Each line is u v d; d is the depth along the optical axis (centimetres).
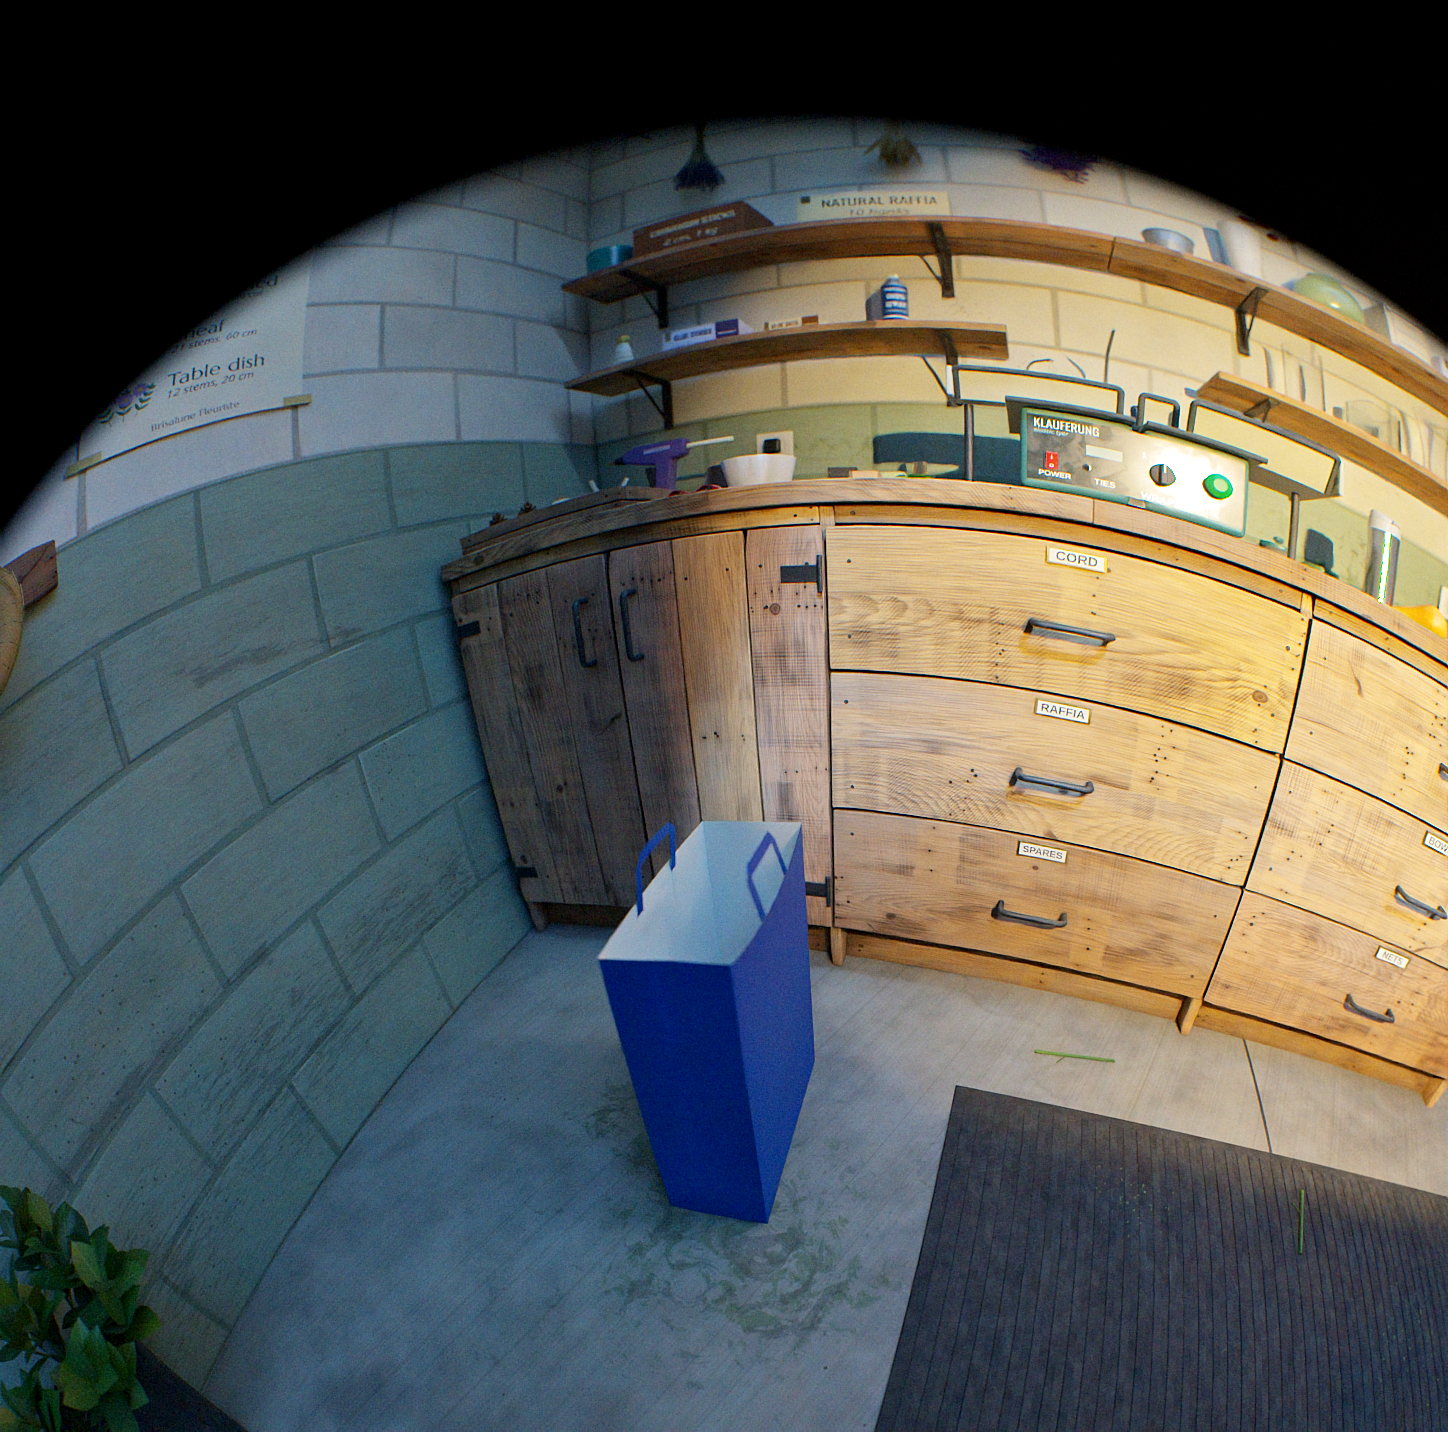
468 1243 86.5
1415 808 59.4
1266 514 64.7
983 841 95.6
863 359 64.7
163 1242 59.4
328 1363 72.0
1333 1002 90.5
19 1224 29.9
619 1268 84.0
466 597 78.0
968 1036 111.6
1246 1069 104.9
